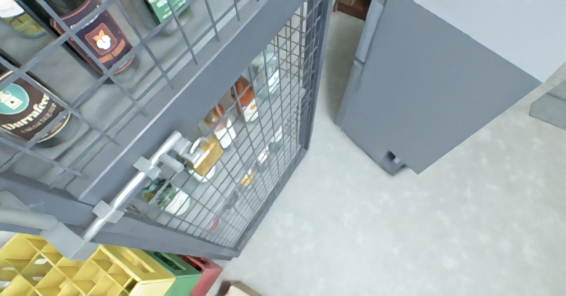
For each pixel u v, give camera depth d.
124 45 0.380
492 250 1.268
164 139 0.365
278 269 1.259
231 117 0.935
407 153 1.179
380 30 0.881
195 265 1.269
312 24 0.645
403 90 0.966
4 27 0.467
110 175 0.313
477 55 0.689
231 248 1.105
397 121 1.098
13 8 0.405
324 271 1.250
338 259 1.270
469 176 1.419
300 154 1.379
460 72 0.754
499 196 1.371
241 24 0.393
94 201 0.312
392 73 0.957
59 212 0.278
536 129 1.520
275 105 0.950
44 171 0.353
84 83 0.412
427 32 0.757
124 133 0.323
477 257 1.257
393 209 1.359
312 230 1.327
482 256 1.258
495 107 0.737
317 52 0.784
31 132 0.328
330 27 1.890
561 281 1.207
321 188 1.414
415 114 0.993
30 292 0.683
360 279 1.233
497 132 1.519
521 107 1.417
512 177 1.410
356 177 1.433
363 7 1.831
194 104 0.384
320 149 1.506
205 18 0.463
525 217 1.325
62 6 0.294
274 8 0.441
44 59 0.434
